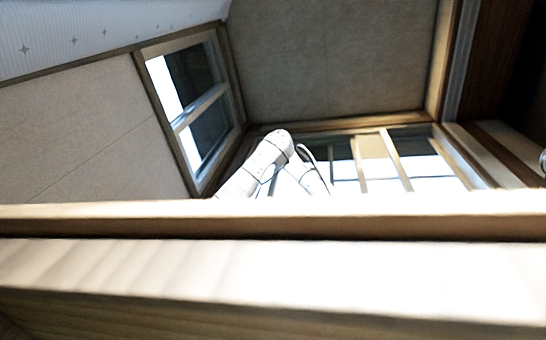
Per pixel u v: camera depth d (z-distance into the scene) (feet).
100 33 2.366
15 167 1.840
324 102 6.515
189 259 0.697
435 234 0.619
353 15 5.418
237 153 5.820
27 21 1.727
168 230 0.779
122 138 2.804
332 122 6.473
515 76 4.712
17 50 1.736
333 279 0.577
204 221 0.730
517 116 4.720
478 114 5.252
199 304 0.606
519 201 0.566
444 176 4.418
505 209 0.556
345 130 5.978
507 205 0.562
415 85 5.953
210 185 4.671
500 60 4.692
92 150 2.443
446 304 0.494
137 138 3.022
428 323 0.498
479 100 5.109
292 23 5.683
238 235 0.739
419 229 0.618
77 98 2.326
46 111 2.064
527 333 0.465
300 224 0.675
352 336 0.937
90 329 1.326
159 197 3.345
